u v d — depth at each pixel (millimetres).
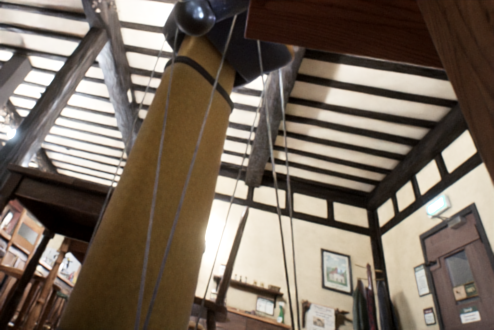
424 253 3769
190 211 891
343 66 3524
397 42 553
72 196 1492
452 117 3520
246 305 4348
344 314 4239
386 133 4130
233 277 4569
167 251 551
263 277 4572
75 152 6858
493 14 231
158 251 772
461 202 3350
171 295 761
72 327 621
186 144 964
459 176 3423
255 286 4343
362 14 531
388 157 4420
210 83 1158
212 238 4916
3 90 4402
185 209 879
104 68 4074
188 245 848
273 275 4590
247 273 4604
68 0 3767
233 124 4721
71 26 4075
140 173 834
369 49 576
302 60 3598
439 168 3776
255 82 4028
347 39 572
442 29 290
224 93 1198
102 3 3313
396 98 3631
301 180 5423
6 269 2225
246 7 878
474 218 3124
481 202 3093
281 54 1212
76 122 5792
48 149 7036
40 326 2265
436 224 3651
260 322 3864
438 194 3720
